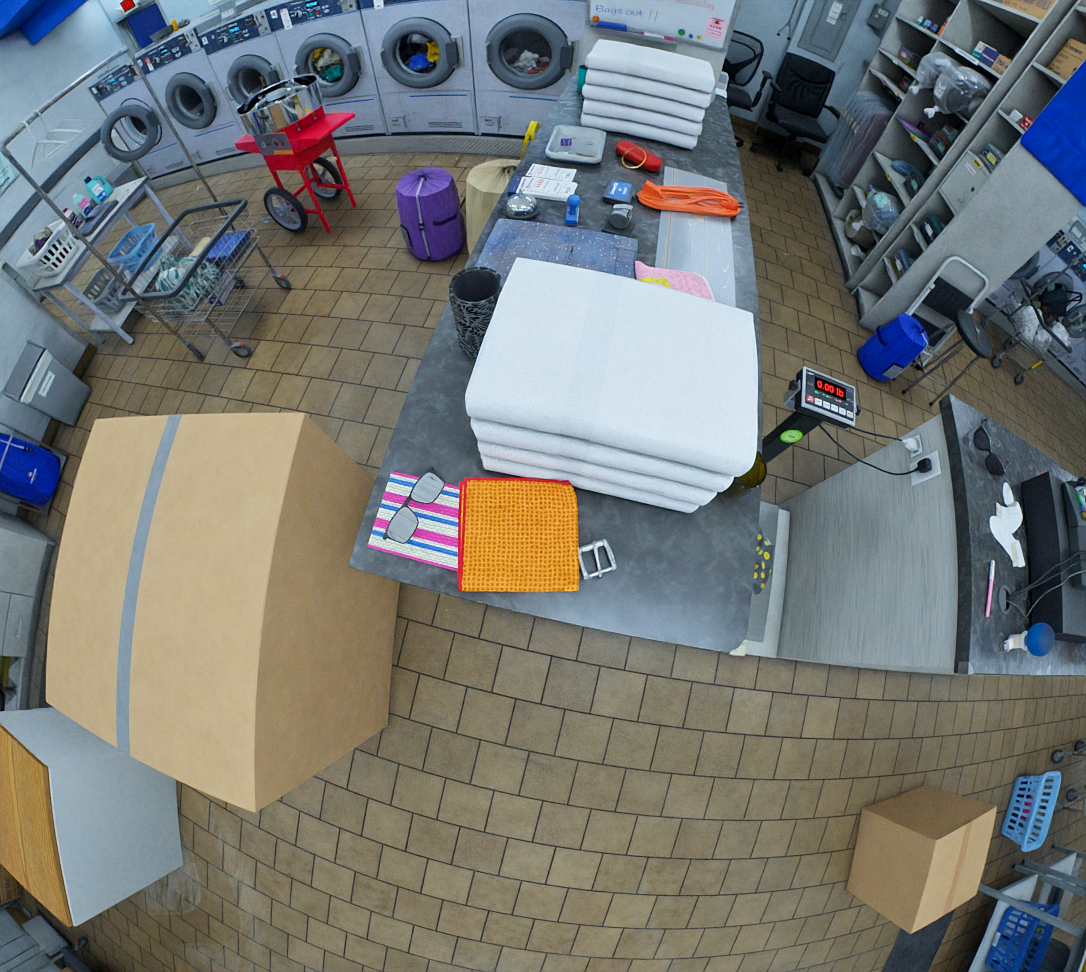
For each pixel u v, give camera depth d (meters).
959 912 1.052
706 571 0.638
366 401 1.896
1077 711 1.396
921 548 0.839
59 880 0.489
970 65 0.798
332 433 1.845
